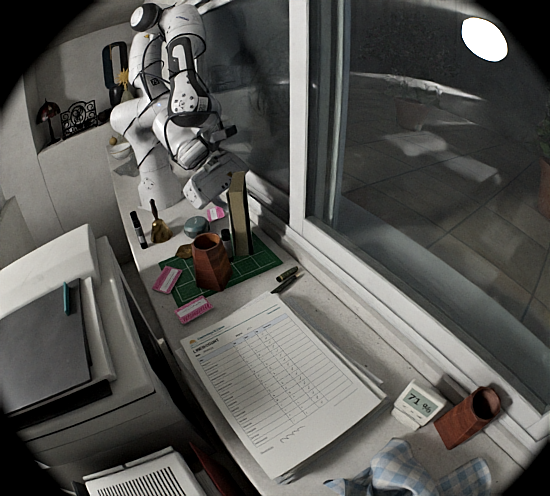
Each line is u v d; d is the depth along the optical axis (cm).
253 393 42.7
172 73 52.8
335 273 63.3
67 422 26.7
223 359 47.4
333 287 63.8
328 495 32.1
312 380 44.4
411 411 39.4
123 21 139.3
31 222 153.6
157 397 35.4
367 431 40.4
